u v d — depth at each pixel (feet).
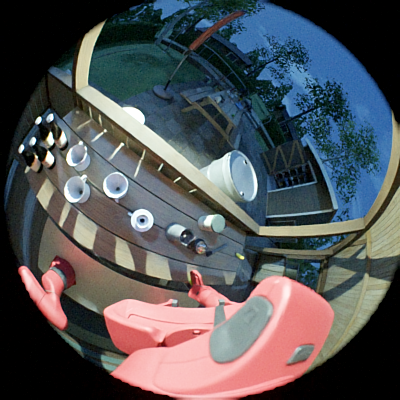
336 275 2.162
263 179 13.212
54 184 0.510
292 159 11.388
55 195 0.500
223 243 2.424
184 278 1.625
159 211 1.608
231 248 2.587
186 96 4.343
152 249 1.412
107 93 2.511
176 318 0.204
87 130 0.856
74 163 0.681
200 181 1.813
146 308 0.227
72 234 0.650
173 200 1.805
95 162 1.009
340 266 2.160
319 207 7.050
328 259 3.743
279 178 17.491
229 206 2.222
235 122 5.191
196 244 1.845
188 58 7.513
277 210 10.866
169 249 1.590
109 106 0.854
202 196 2.286
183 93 4.235
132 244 1.237
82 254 0.813
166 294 1.567
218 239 2.339
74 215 0.727
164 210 1.666
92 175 0.976
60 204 0.565
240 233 2.948
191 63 8.331
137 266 1.194
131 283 1.235
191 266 1.774
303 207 8.517
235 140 6.696
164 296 1.526
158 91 4.479
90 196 0.939
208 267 2.075
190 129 6.061
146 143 1.270
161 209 1.636
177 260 1.653
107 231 1.039
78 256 0.745
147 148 1.308
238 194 3.207
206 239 2.120
